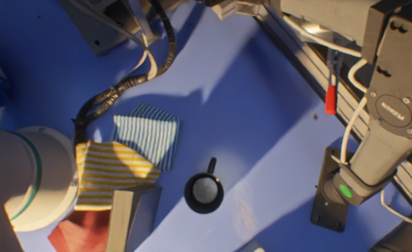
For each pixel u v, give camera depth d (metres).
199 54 0.625
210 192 0.553
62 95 0.607
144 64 0.621
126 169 0.550
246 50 0.626
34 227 0.532
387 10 0.193
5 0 0.660
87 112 0.565
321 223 0.534
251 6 0.620
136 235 0.418
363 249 0.533
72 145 0.562
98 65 0.621
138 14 0.531
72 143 0.563
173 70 0.617
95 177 0.523
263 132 0.585
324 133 0.583
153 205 0.505
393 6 0.194
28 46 0.633
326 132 0.583
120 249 0.371
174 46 0.580
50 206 0.513
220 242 0.538
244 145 0.579
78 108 0.600
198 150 0.578
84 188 0.508
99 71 0.618
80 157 0.536
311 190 0.558
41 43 0.635
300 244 0.536
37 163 0.464
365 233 0.539
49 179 0.488
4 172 0.387
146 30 0.592
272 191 0.558
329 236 0.539
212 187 0.555
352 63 1.492
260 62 0.619
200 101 0.601
